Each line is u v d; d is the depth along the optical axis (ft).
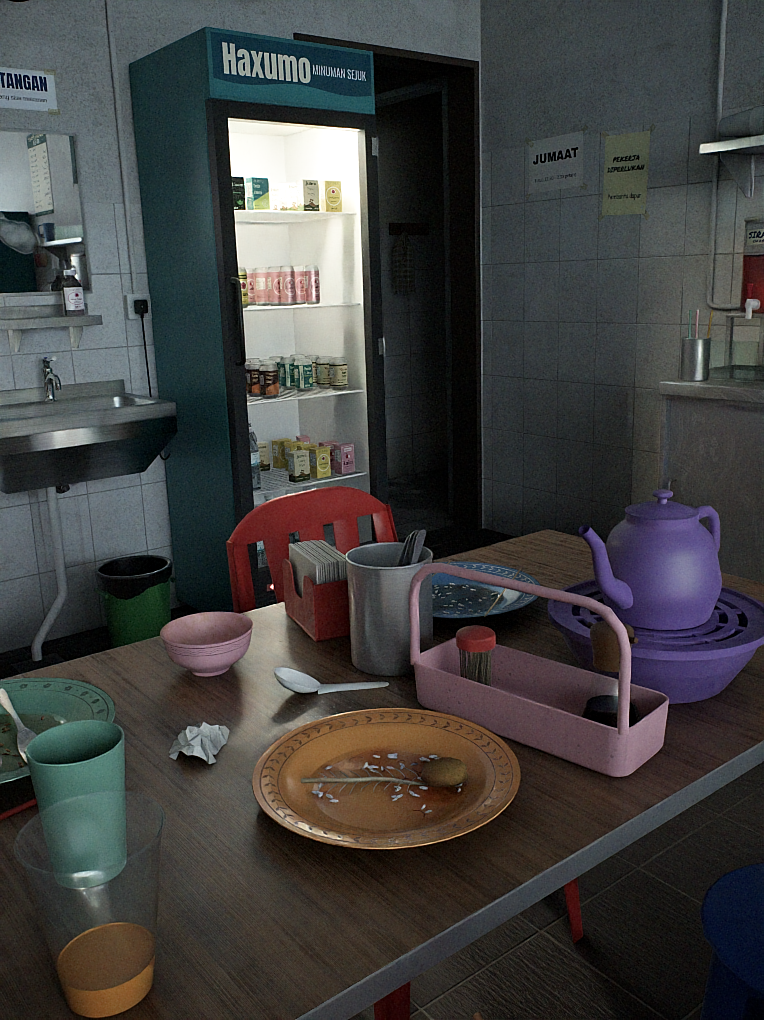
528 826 2.648
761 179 10.383
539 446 13.745
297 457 10.690
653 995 5.242
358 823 2.668
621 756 2.847
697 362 9.277
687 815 6.955
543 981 5.373
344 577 4.065
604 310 12.389
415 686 3.578
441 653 3.515
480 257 13.984
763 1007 4.233
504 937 5.740
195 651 3.600
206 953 2.188
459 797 2.782
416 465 19.346
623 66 11.517
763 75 10.162
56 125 9.912
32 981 2.117
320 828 2.563
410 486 18.213
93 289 10.457
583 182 12.296
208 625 3.938
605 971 5.433
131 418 9.548
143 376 10.999
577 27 11.949
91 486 10.833
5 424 8.781
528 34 12.587
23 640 10.636
